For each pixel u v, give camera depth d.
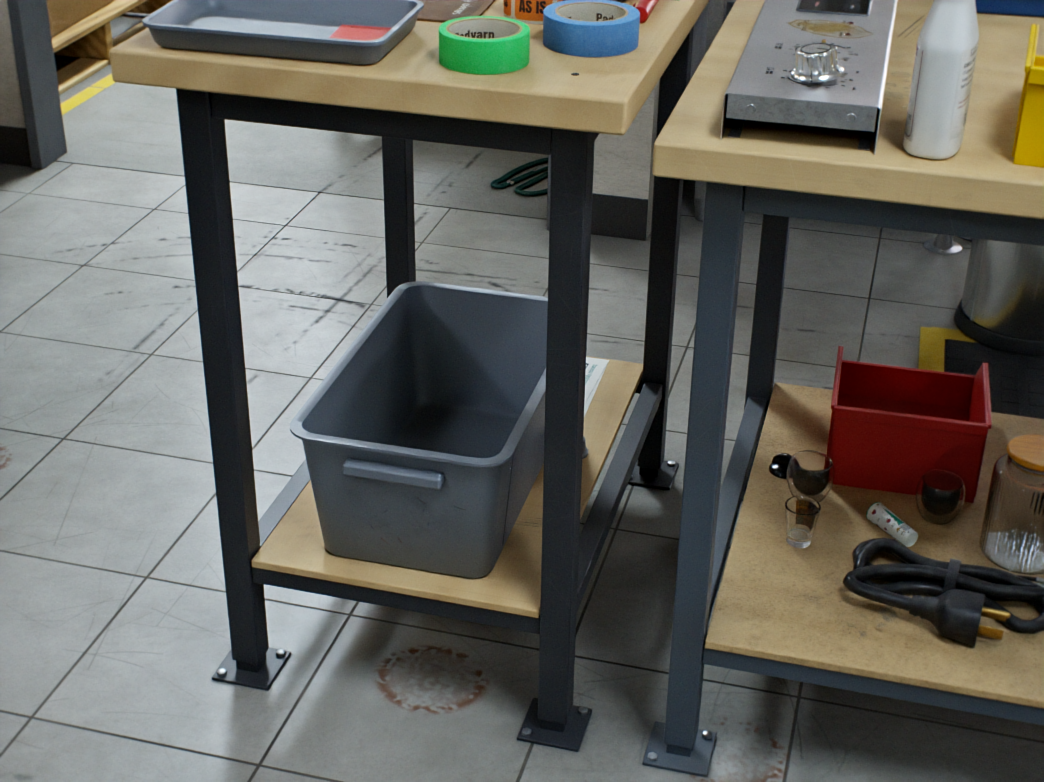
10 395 2.835
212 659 2.184
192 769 1.991
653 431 2.566
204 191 1.800
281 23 1.771
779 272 2.372
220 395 1.935
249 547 2.048
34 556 2.395
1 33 3.684
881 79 1.601
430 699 2.116
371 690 2.131
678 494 2.575
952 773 2.004
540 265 3.367
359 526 2.019
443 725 2.071
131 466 2.627
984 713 1.862
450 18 1.802
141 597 2.308
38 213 3.581
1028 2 1.985
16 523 2.473
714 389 1.745
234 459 1.978
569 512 1.878
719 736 2.059
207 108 1.748
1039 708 1.838
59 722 2.065
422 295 2.345
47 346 3.005
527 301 2.305
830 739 2.057
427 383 2.402
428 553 2.014
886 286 3.298
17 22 3.645
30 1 3.669
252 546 2.058
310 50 1.647
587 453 2.295
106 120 4.138
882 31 1.756
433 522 1.981
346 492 1.992
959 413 2.411
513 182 3.766
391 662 2.184
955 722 2.090
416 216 3.597
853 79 1.600
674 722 1.990
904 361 3.000
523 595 1.994
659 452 2.582
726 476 2.274
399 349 2.318
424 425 2.360
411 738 2.047
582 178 1.666
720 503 2.211
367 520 2.009
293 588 2.061
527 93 1.584
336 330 3.082
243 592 2.082
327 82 1.638
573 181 1.671
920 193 1.524
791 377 2.937
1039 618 1.939
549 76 1.627
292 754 2.018
